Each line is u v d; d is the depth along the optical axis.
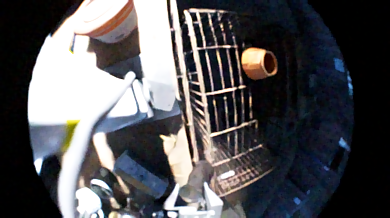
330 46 0.524
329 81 0.933
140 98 0.164
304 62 0.499
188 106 0.376
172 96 0.323
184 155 0.410
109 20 0.123
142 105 0.163
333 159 0.931
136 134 0.350
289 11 1.013
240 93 1.273
